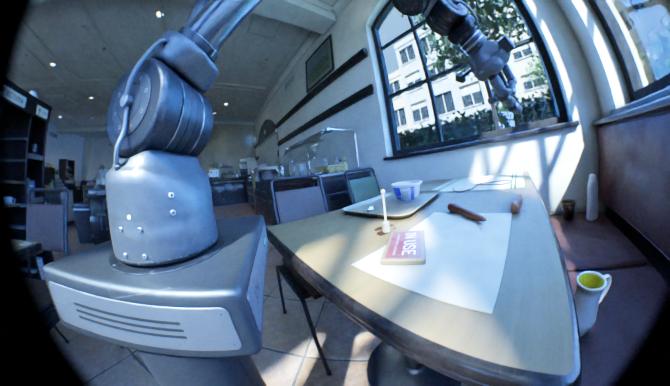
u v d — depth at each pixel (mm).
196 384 66
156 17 1362
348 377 418
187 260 134
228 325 90
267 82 4172
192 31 165
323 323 773
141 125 118
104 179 1237
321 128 2632
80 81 1193
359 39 1961
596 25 282
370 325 153
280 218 914
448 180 1115
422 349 102
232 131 6432
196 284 98
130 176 101
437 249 285
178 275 103
